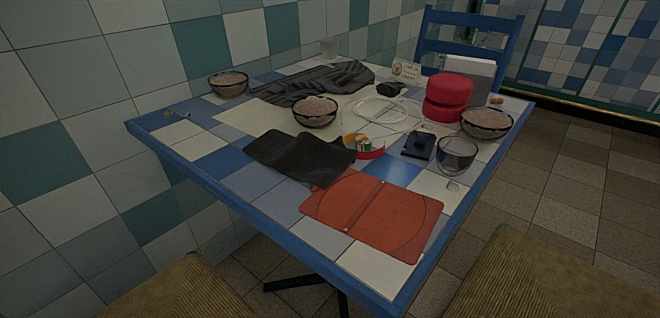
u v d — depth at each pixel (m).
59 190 0.703
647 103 1.947
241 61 0.948
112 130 0.741
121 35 0.681
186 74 0.829
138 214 0.878
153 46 0.739
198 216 1.054
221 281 0.673
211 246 1.160
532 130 2.098
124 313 0.614
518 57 2.276
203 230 1.097
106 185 0.779
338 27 1.241
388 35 1.567
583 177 1.680
